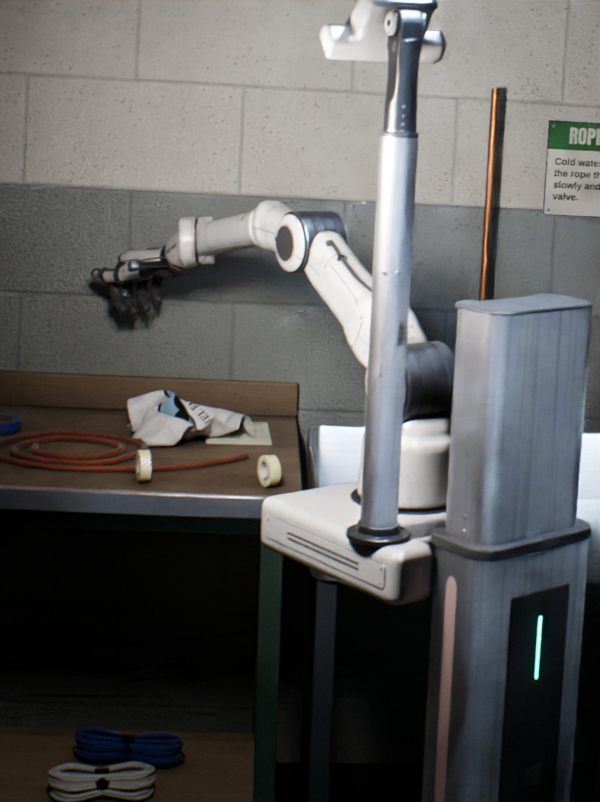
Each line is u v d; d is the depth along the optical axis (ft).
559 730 7.628
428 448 7.855
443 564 7.350
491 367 7.215
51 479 9.209
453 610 7.303
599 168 11.389
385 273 7.288
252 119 11.013
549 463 7.472
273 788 9.527
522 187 11.337
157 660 11.209
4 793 9.847
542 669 7.489
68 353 10.944
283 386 11.115
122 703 11.198
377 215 7.311
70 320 10.928
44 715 11.111
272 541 7.881
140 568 11.137
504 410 7.240
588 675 11.706
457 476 7.351
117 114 10.868
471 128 11.247
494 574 7.228
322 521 7.638
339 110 11.098
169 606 11.190
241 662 11.302
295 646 11.352
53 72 10.781
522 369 7.289
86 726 11.164
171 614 11.198
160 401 10.378
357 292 8.304
